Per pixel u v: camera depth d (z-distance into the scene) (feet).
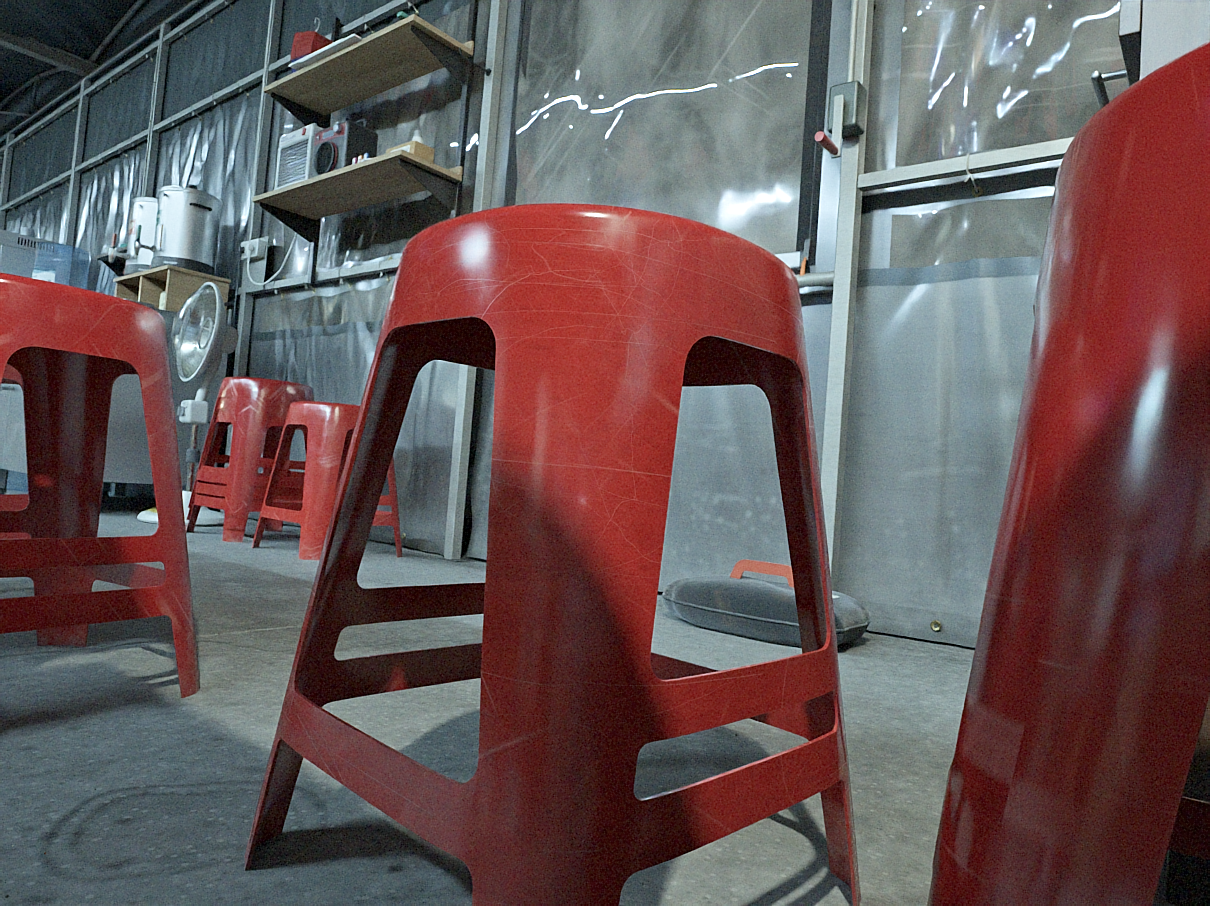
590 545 1.365
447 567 7.622
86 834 1.929
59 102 17.965
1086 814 0.741
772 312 1.691
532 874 1.254
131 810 2.077
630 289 1.476
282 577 6.210
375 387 1.966
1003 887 0.794
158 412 3.030
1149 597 0.742
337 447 7.627
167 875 1.776
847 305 5.710
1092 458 0.830
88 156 16.338
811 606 2.054
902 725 3.434
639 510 1.402
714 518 6.524
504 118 8.347
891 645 5.311
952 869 0.882
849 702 3.755
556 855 1.261
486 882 1.271
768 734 3.168
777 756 1.605
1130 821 0.712
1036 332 1.022
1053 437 0.899
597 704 1.318
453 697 3.345
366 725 2.903
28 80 19.036
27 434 3.466
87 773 2.283
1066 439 0.873
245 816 2.099
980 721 0.901
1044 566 0.855
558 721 1.303
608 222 1.500
